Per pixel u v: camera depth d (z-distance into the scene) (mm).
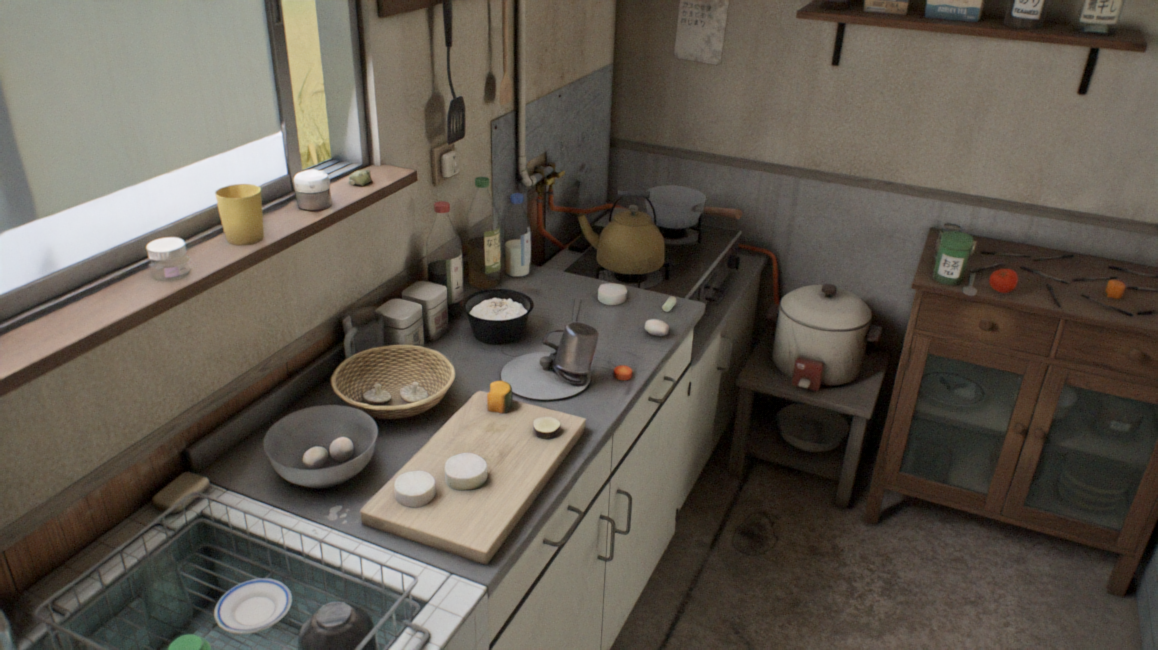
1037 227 2558
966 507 2553
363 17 1745
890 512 2762
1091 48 2318
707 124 2844
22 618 1248
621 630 2322
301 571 1439
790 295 2726
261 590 1393
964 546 2636
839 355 2633
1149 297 2292
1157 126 2332
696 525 2687
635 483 2054
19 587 1316
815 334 2613
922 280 2347
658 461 2202
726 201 2926
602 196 3055
